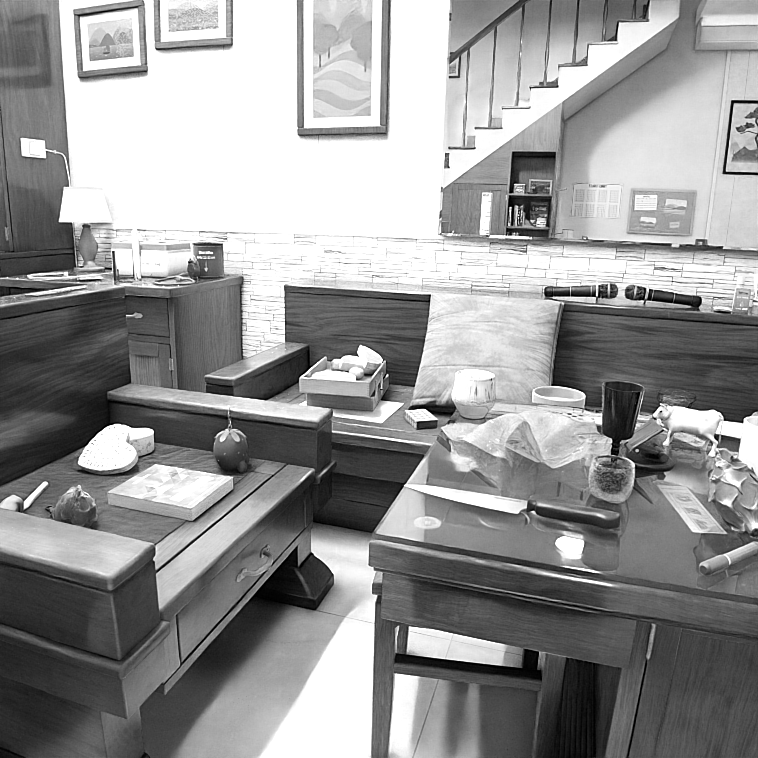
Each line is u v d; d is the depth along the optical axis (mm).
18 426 1363
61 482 1357
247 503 1294
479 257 2245
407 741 1181
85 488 1333
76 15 2485
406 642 1393
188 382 2272
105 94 2549
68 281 2236
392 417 1869
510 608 822
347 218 2361
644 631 851
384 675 1074
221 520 1219
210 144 2459
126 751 966
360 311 2194
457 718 1240
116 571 825
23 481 1354
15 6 2314
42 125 2515
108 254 2729
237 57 2340
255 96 2356
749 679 823
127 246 2422
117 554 864
